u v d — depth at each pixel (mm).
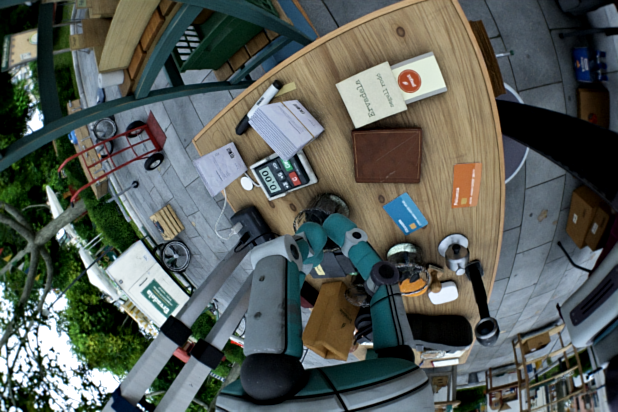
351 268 389
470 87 200
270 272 56
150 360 232
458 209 297
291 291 53
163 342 280
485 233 295
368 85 201
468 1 438
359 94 210
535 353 1480
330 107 291
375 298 80
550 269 847
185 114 1316
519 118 296
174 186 1878
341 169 340
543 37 316
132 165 2131
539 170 664
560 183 607
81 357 4539
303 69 271
